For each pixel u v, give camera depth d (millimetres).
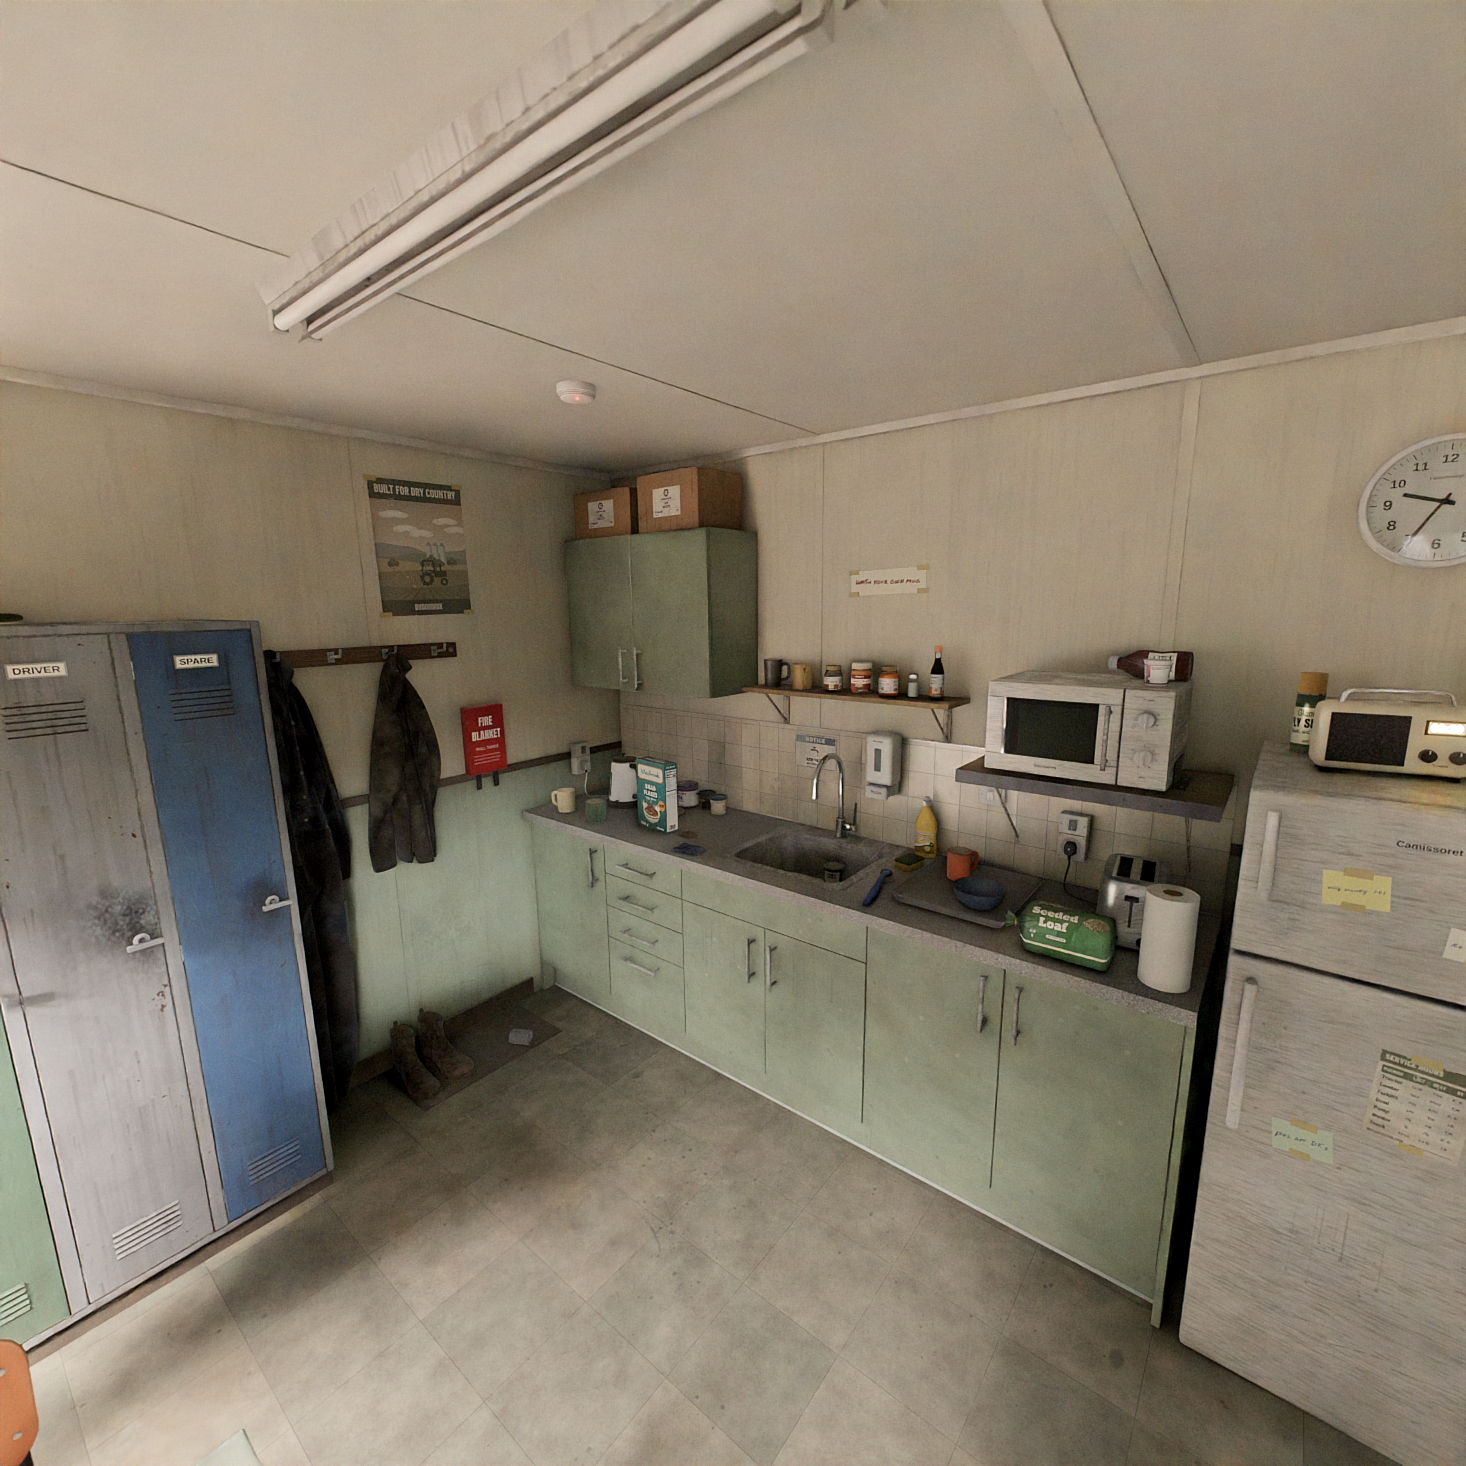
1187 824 1855
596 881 2963
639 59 718
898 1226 2067
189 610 2141
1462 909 1265
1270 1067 1489
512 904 3182
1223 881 2023
